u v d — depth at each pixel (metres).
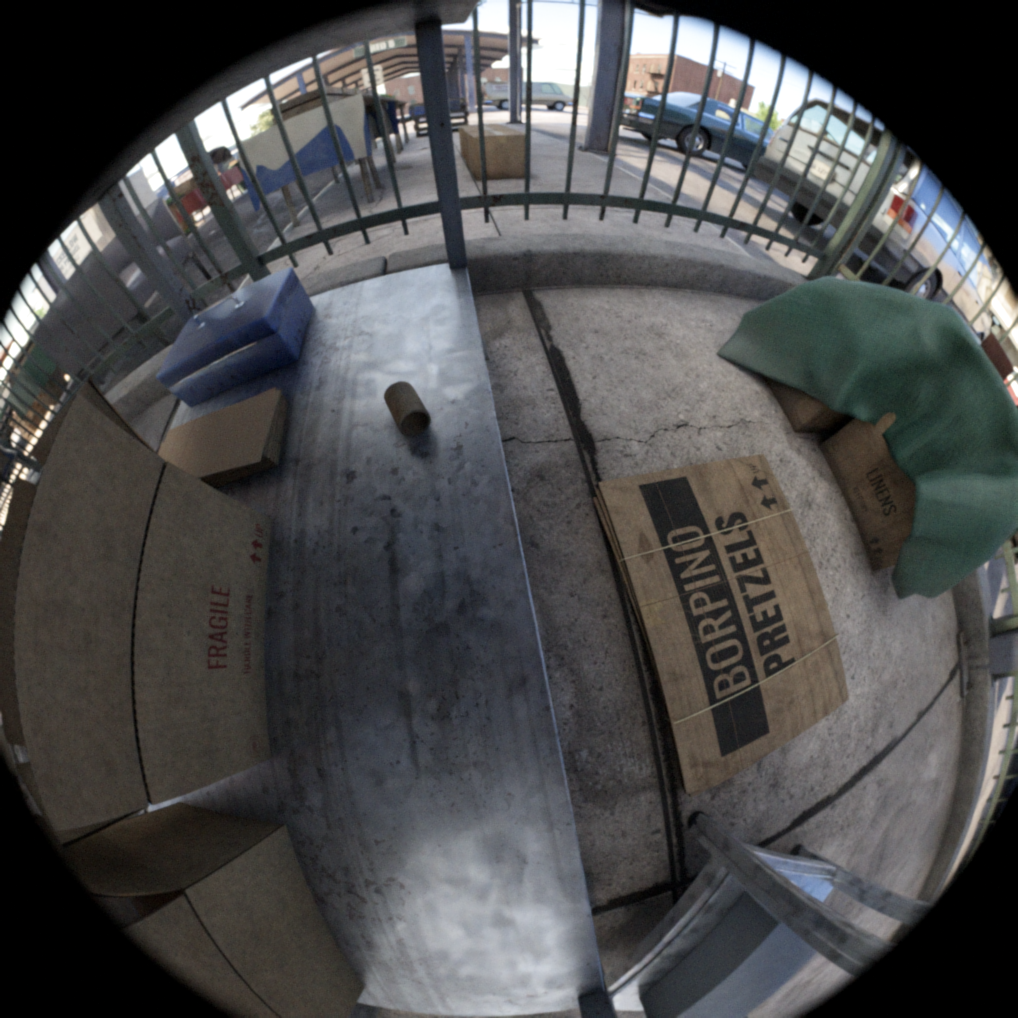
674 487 0.582
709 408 0.695
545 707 0.277
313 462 0.366
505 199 0.616
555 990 0.154
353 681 0.283
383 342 0.437
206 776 0.165
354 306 0.479
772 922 0.164
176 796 0.126
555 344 0.760
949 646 0.459
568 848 0.230
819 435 0.682
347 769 0.254
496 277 0.806
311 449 0.372
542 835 0.236
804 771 0.423
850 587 0.543
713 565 0.531
